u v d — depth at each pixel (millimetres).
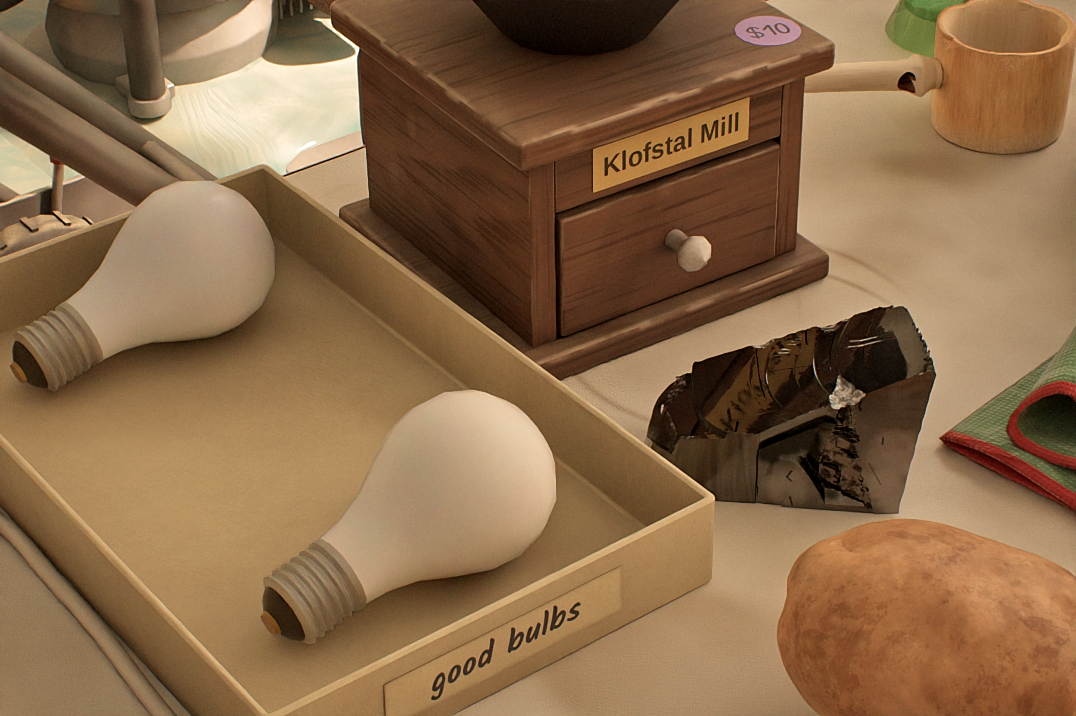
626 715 704
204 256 838
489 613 693
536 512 733
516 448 728
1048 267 912
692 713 704
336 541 721
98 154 1152
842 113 1021
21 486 765
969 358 860
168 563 764
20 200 2069
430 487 720
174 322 845
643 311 869
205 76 2273
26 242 2029
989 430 811
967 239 930
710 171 854
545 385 796
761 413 778
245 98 2255
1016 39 1012
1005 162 982
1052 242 927
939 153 989
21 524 781
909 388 762
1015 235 932
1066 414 814
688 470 789
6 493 782
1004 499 789
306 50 2339
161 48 2243
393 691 681
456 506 720
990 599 651
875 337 786
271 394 844
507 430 730
